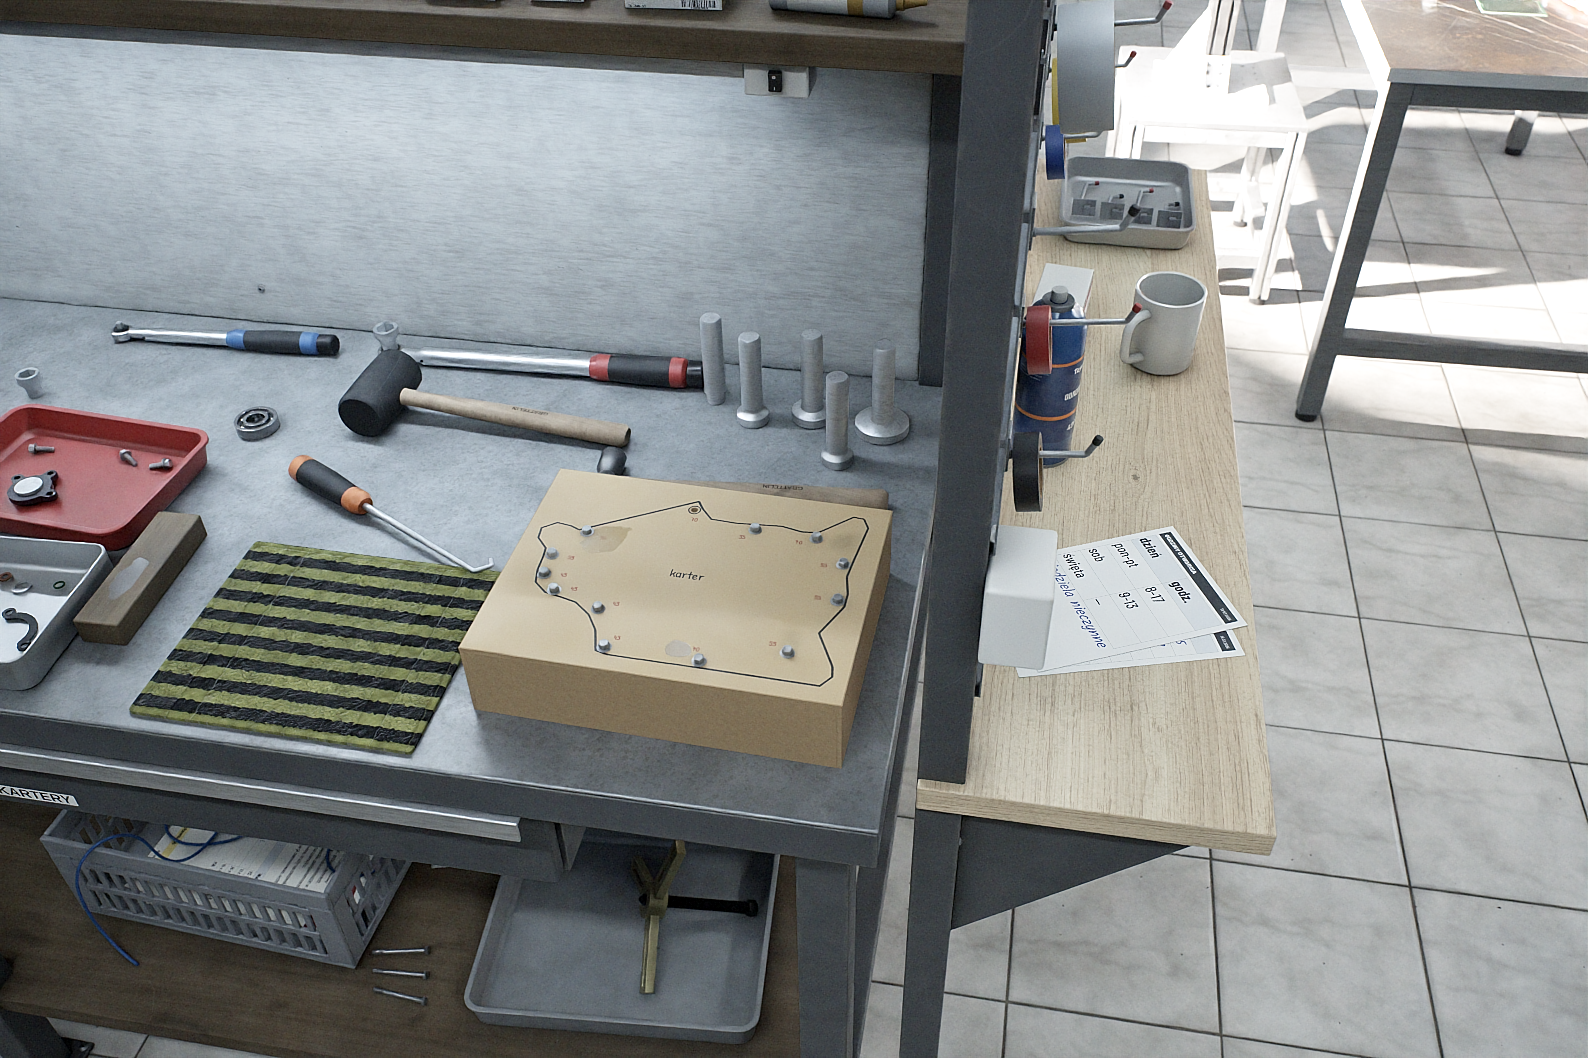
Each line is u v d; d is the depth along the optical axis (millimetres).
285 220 1585
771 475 1441
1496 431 2975
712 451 1475
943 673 1042
